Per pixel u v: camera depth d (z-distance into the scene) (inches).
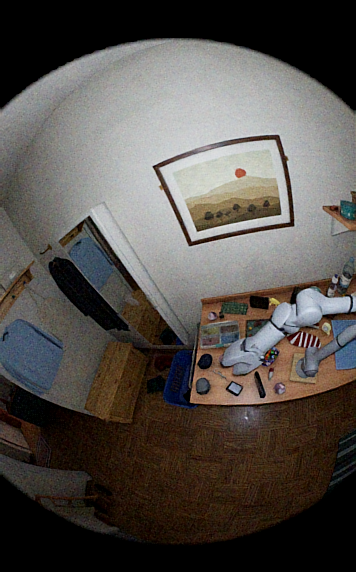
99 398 49.47
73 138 15.57
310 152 11.67
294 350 23.87
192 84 8.03
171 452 39.22
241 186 20.57
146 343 74.47
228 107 10.82
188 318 51.34
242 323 33.76
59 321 49.25
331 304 9.34
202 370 29.89
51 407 69.79
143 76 6.39
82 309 57.53
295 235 24.27
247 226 25.58
